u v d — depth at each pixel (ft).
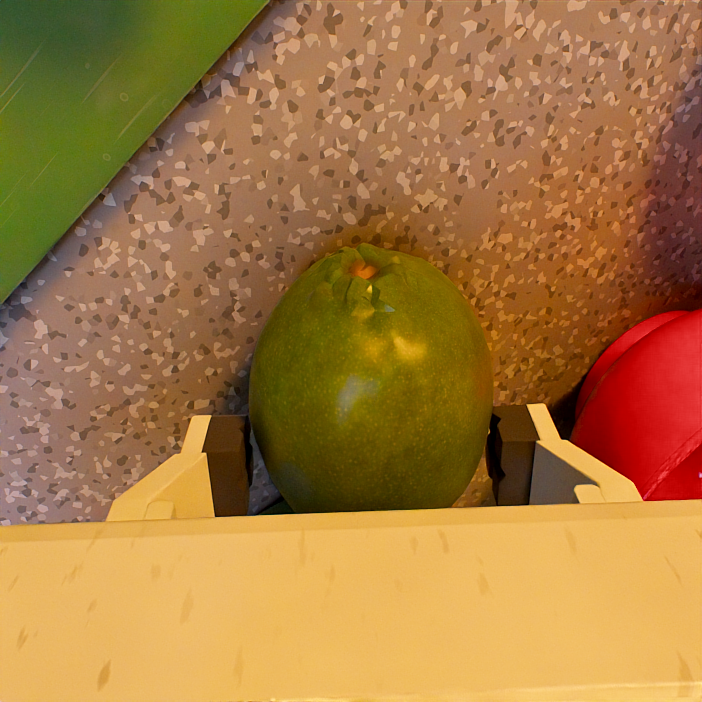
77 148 0.461
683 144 0.667
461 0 0.523
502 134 0.599
